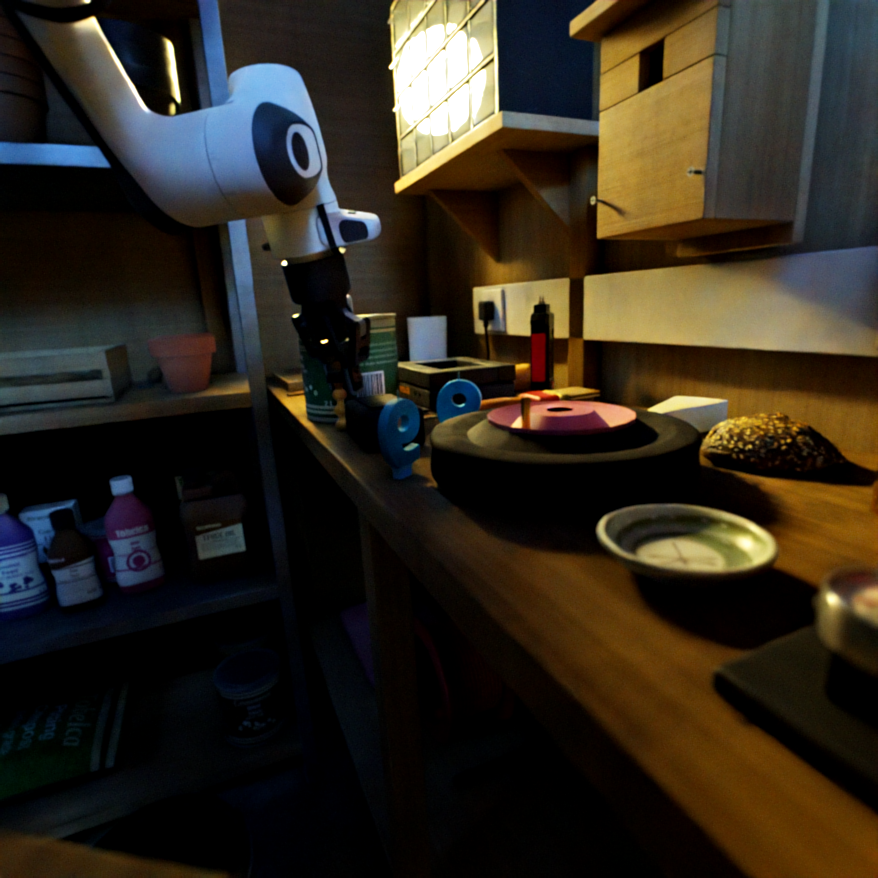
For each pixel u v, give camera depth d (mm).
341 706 1184
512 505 398
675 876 176
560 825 887
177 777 1137
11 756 1076
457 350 1432
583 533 371
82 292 1221
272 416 1390
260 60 1259
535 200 1018
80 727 1164
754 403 666
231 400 992
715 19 446
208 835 973
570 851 843
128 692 1323
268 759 1190
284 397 1038
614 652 244
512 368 853
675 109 495
